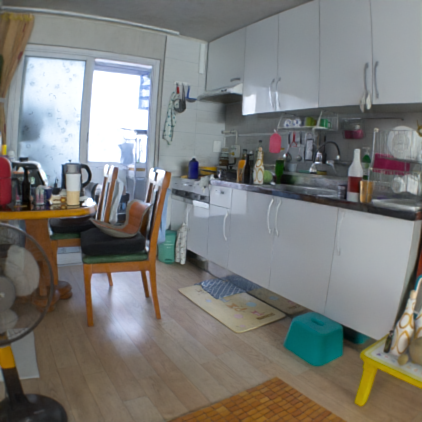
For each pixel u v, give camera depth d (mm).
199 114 3366
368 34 1769
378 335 1501
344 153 2344
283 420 1151
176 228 3267
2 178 1577
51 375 1299
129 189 4556
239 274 2454
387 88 1719
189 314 2109
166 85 3103
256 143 3158
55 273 2095
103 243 1789
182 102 3176
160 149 3184
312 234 1868
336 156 2406
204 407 1226
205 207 2795
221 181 2572
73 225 2340
